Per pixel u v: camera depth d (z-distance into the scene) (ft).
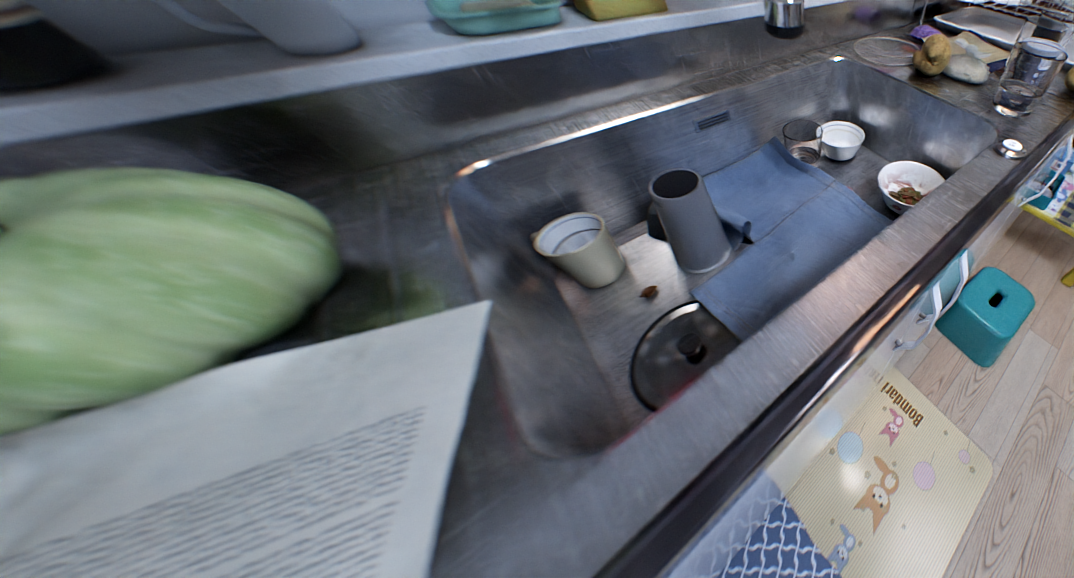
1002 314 3.393
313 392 0.683
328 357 0.725
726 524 1.093
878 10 2.552
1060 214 4.107
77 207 0.559
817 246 1.746
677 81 1.750
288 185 1.051
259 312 0.664
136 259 0.560
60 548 0.516
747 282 1.629
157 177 0.641
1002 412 3.278
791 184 2.194
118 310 0.545
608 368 1.316
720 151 1.991
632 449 0.665
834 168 2.379
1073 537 2.667
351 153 1.105
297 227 0.731
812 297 0.940
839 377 0.781
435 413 0.676
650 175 1.747
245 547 0.532
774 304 1.510
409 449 0.632
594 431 0.968
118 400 0.578
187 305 0.590
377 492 0.588
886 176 2.151
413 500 0.584
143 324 0.565
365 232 0.973
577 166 1.470
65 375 0.519
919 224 1.180
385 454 0.625
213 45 0.990
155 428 0.620
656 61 1.621
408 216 1.026
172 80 0.846
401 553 0.542
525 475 0.625
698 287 1.604
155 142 0.864
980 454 2.983
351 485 0.591
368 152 1.130
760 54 2.020
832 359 0.803
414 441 0.641
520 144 1.318
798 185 2.191
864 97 2.337
